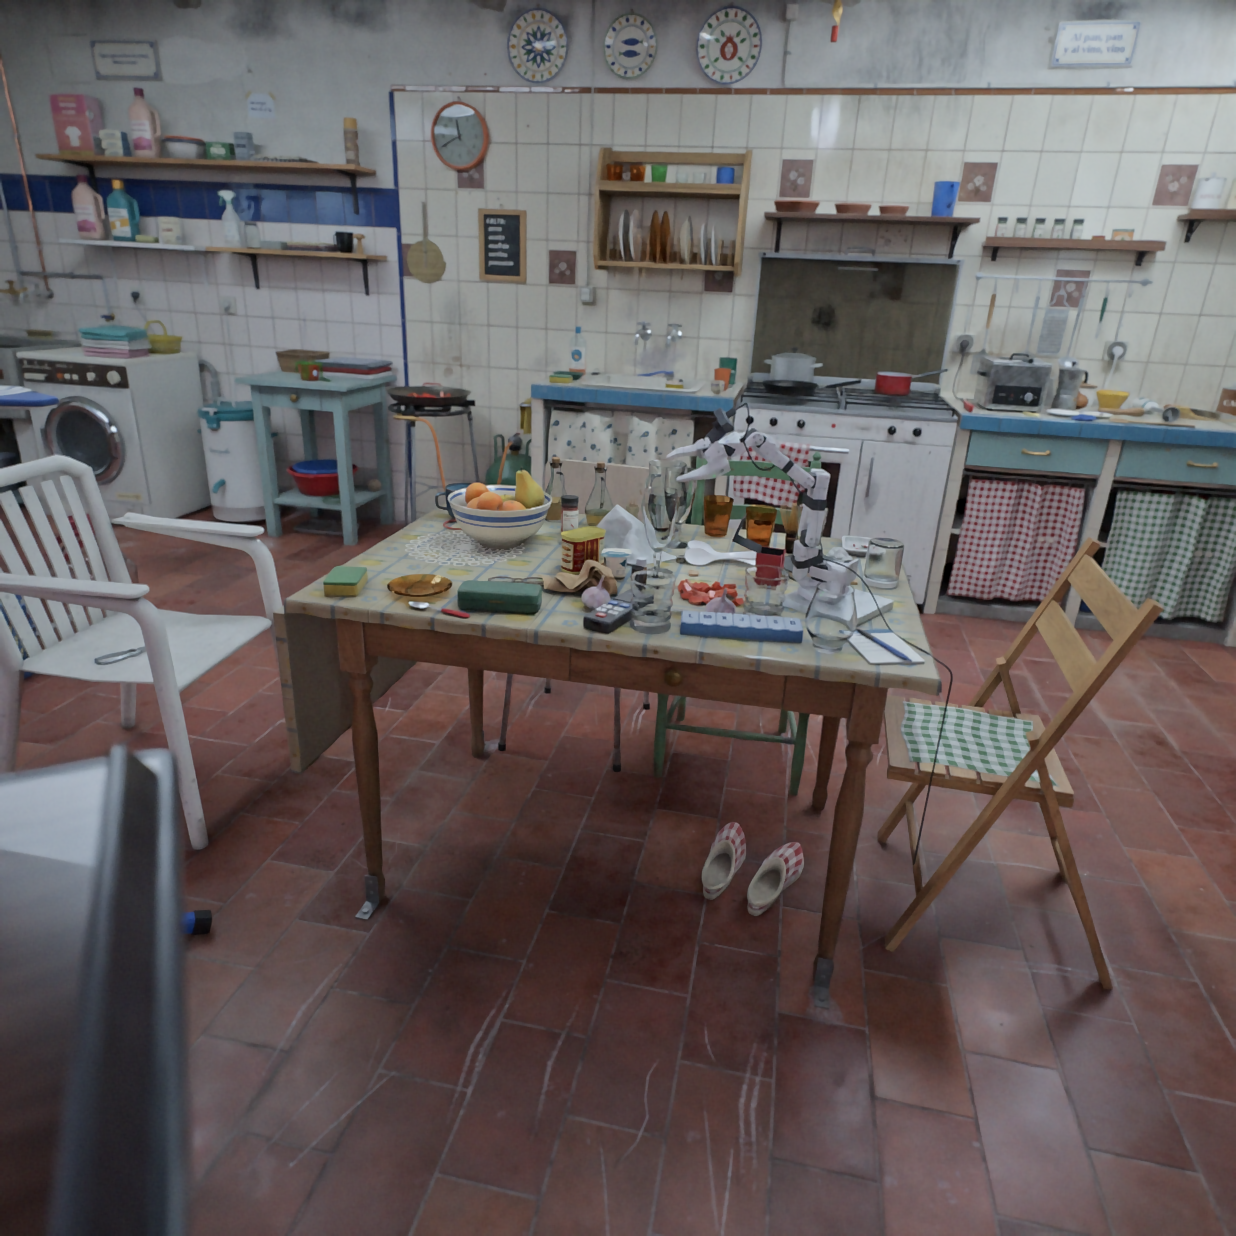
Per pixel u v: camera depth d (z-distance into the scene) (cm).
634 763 253.2
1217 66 336.9
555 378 383.8
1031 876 212.6
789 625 153.5
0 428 490.8
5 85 436.7
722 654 147.6
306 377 411.2
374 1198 133.3
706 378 418.1
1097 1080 158.8
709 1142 144.0
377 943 182.4
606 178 387.5
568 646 153.2
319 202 426.6
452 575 178.6
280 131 418.3
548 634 153.2
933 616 376.6
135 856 53.9
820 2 355.4
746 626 152.3
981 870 213.9
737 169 383.2
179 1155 39.0
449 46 389.7
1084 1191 139.4
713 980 176.7
